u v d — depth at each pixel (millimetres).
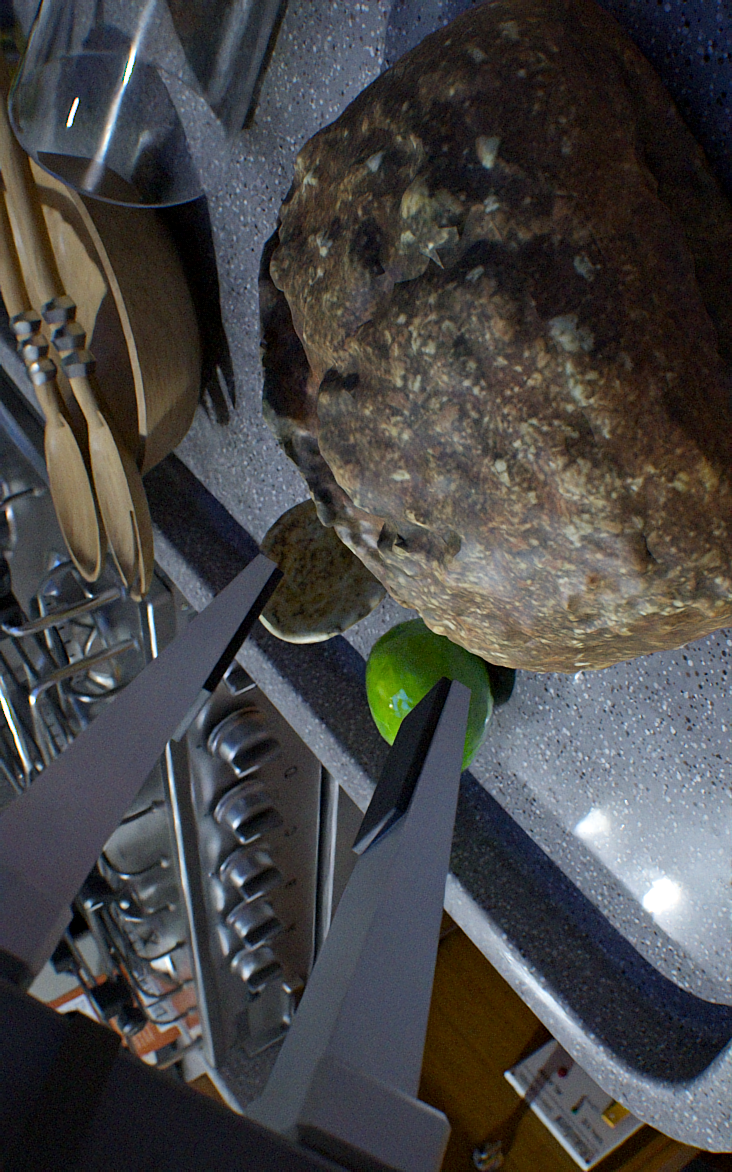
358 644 503
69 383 588
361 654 504
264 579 182
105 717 148
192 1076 1582
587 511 228
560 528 232
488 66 223
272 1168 106
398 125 234
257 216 428
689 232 235
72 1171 96
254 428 506
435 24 299
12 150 456
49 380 541
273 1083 142
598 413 221
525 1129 1204
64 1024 105
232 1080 1212
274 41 369
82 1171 96
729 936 352
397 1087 133
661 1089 368
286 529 452
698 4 227
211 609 171
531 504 232
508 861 450
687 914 368
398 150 235
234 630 171
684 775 341
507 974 437
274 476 508
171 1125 104
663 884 373
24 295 526
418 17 304
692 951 373
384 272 236
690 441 219
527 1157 1180
